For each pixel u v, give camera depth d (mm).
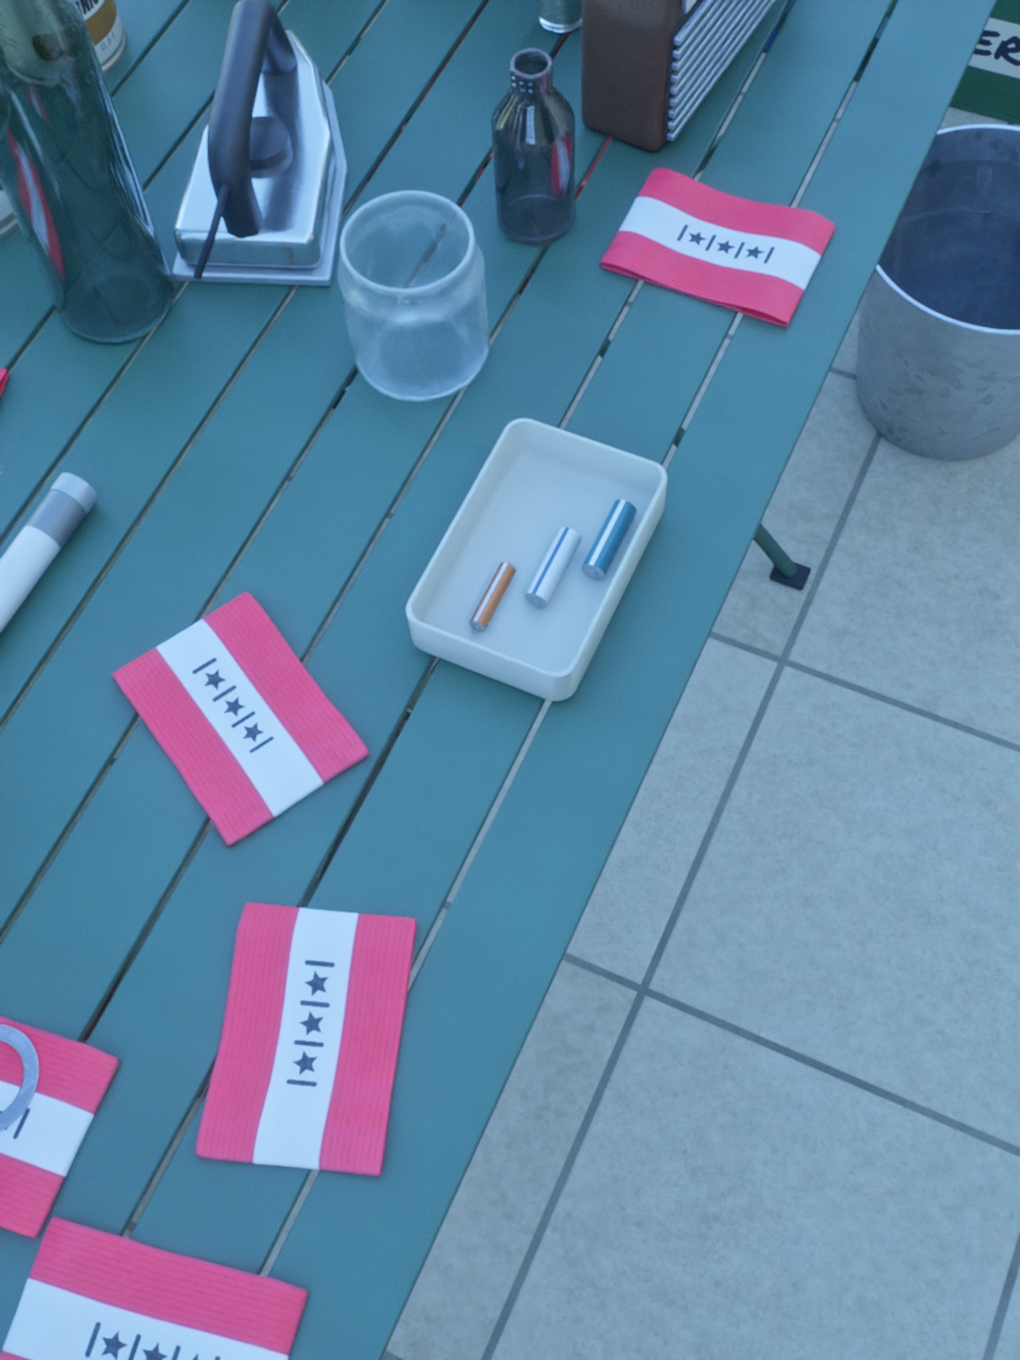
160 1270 702
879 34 1074
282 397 937
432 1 1099
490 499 888
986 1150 1407
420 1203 714
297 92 1004
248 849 800
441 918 1531
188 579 879
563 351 945
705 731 1616
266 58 986
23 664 857
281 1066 743
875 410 1754
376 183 1018
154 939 779
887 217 986
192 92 1065
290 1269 703
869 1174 1401
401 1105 735
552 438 882
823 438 1785
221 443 923
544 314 960
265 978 760
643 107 986
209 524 896
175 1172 725
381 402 933
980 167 1671
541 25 1082
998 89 1971
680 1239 1381
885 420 1748
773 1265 1368
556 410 924
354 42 1085
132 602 873
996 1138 1411
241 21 925
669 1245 1379
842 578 1696
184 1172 725
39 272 993
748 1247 1376
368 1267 702
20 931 784
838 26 1070
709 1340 1342
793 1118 1427
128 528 898
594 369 1846
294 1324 687
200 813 811
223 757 821
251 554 885
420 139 1035
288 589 873
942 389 1626
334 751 816
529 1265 1376
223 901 787
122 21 1102
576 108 1043
